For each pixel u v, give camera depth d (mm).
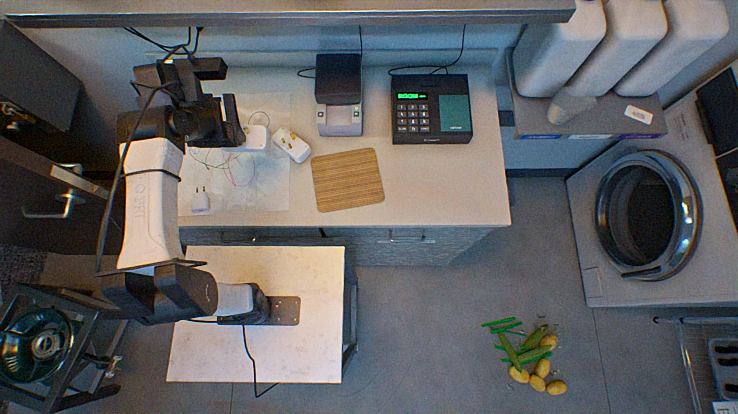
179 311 480
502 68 1133
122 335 1613
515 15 643
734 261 1047
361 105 988
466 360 1726
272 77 1092
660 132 957
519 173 1935
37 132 1122
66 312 1812
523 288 1820
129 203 458
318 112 959
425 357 1732
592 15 768
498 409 1664
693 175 1180
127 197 461
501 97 1283
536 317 1779
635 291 1442
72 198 946
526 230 1907
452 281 1835
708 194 1127
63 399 1407
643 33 774
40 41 1020
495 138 1024
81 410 1683
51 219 1185
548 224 1915
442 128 971
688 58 840
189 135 591
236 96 1073
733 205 1045
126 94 1263
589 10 766
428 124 976
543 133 960
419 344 1749
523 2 635
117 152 1708
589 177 1744
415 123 974
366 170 996
